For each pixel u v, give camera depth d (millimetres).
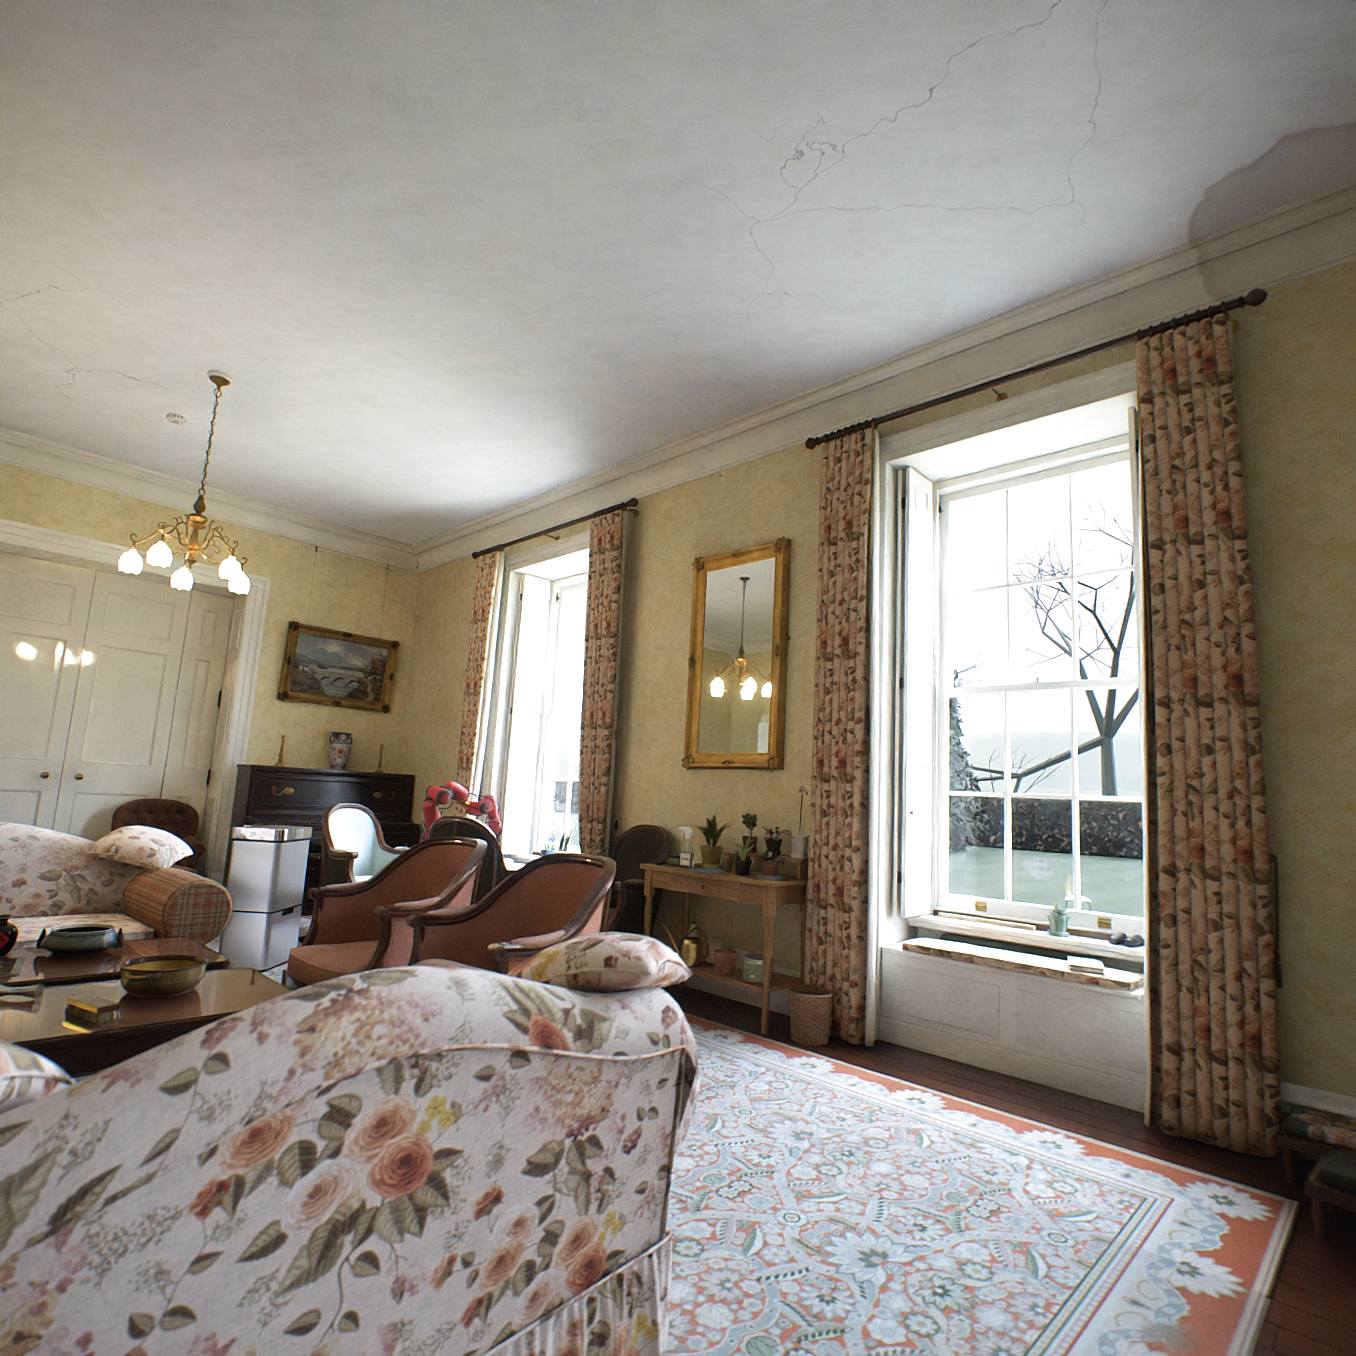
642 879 5054
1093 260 3364
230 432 5524
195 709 6926
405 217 3330
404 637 8045
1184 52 2417
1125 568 3869
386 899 3735
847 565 4228
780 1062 3458
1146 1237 2133
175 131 2926
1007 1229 2144
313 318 4100
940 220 3188
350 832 6031
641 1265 1555
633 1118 1548
